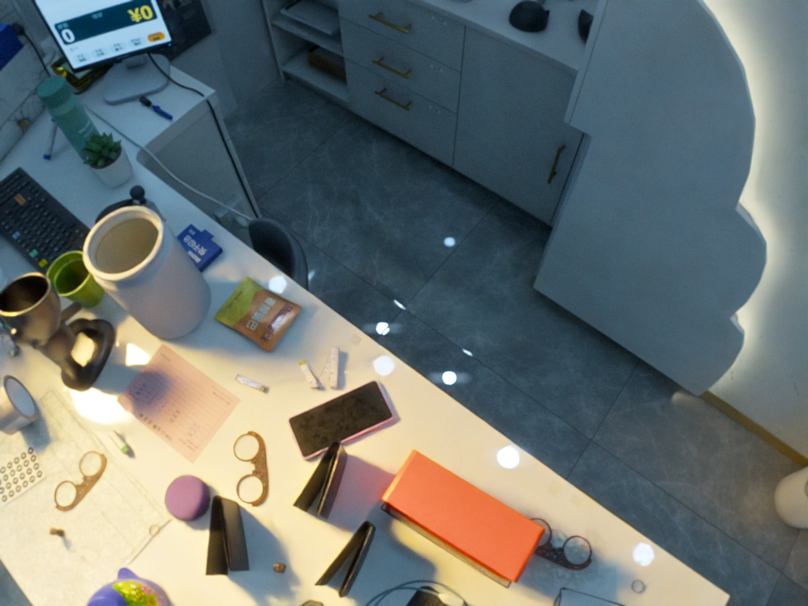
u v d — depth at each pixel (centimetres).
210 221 102.5
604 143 120.0
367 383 86.0
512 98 164.7
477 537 66.2
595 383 179.5
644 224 130.2
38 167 111.3
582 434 171.5
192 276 85.0
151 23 109.3
